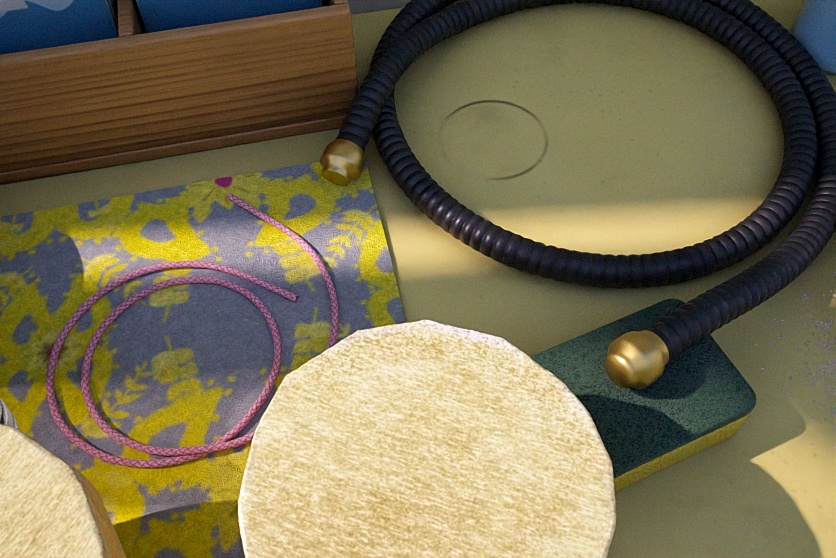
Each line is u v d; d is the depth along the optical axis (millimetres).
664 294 442
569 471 280
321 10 446
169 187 484
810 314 434
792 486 382
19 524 272
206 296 441
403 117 519
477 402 295
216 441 389
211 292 442
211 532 369
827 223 443
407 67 512
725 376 378
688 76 538
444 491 277
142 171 496
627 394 374
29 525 272
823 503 377
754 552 365
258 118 493
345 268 450
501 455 284
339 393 298
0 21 445
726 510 376
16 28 449
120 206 477
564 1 574
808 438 395
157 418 399
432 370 303
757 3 578
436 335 311
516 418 291
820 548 366
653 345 358
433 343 309
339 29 454
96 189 488
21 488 279
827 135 486
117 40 434
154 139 488
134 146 489
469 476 280
